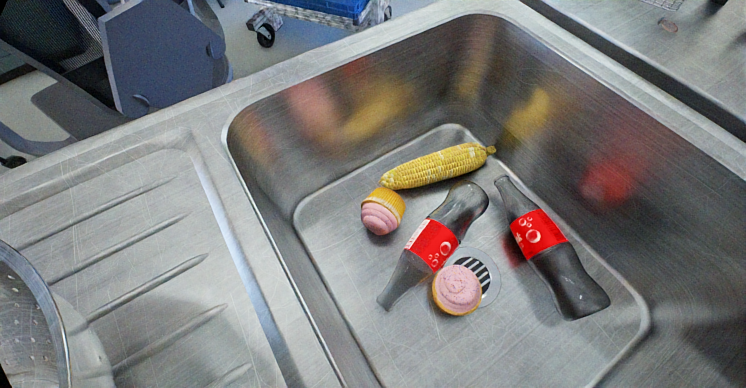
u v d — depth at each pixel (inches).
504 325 15.57
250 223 9.78
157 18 28.11
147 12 27.20
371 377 13.01
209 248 9.62
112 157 11.13
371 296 16.30
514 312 15.88
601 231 16.53
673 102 12.35
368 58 14.42
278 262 9.15
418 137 21.64
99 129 37.53
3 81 64.68
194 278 9.15
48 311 4.65
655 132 12.37
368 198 17.00
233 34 73.05
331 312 12.88
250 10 78.14
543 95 15.81
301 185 18.23
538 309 15.95
